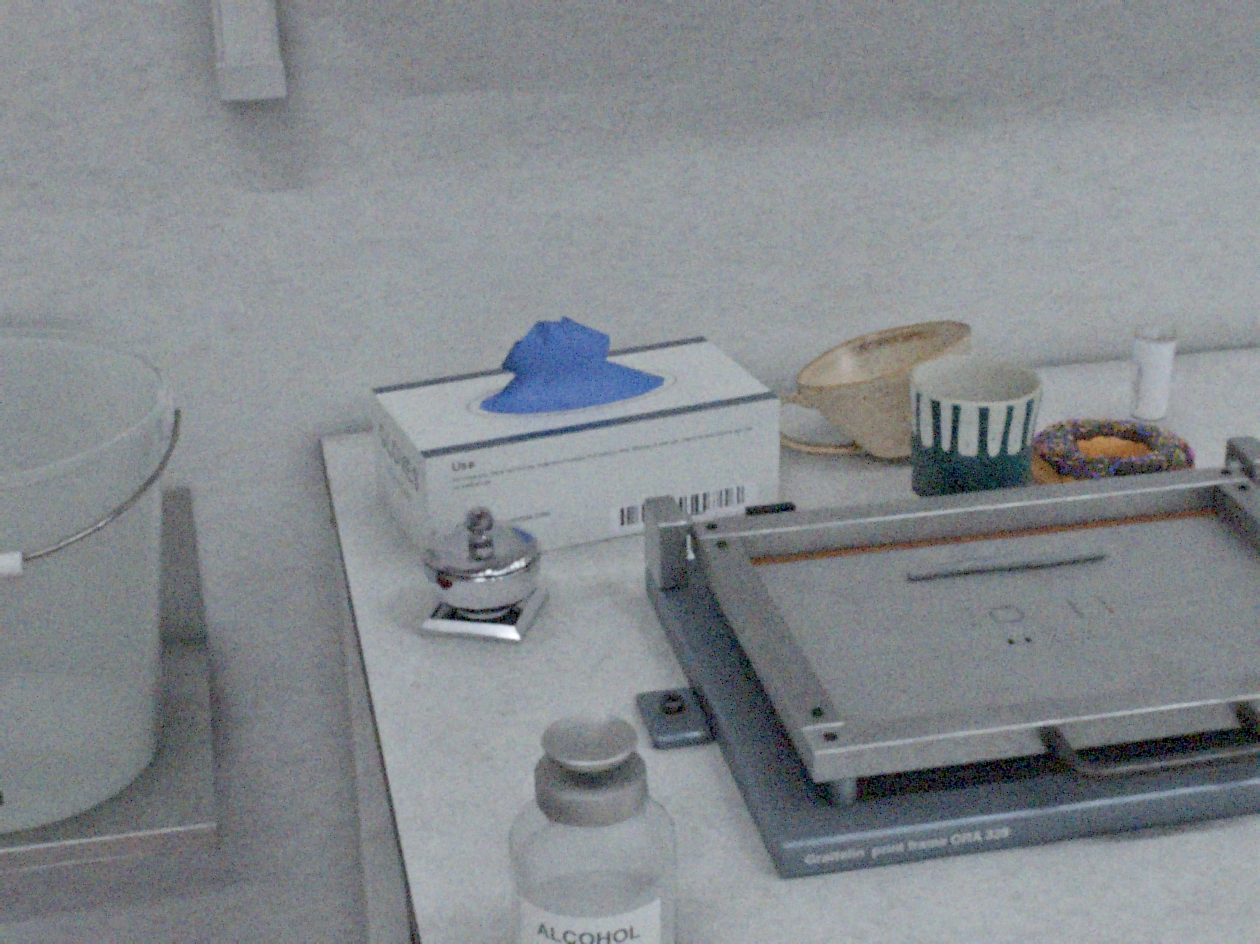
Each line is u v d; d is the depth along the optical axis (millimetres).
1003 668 1117
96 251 1419
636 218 1487
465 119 1435
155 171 1406
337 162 1428
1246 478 1284
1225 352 1616
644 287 1509
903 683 1105
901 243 1536
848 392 1391
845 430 1428
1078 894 999
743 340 1541
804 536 1236
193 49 1379
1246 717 1047
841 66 1474
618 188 1476
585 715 928
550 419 1326
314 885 1650
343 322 1474
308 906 1657
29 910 1607
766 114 1477
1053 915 985
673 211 1491
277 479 1510
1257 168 1571
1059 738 1029
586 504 1328
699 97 1462
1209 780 1048
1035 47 1497
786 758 1072
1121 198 1558
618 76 1444
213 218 1426
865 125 1495
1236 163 1566
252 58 1348
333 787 1619
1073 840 1039
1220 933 970
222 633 1549
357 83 1410
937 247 1543
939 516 1249
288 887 1646
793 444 1454
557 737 916
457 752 1120
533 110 1442
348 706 1537
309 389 1488
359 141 1426
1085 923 979
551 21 1420
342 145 1424
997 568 1216
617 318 1514
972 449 1290
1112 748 1076
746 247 1513
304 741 1598
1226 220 1583
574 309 1505
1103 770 1004
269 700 1578
